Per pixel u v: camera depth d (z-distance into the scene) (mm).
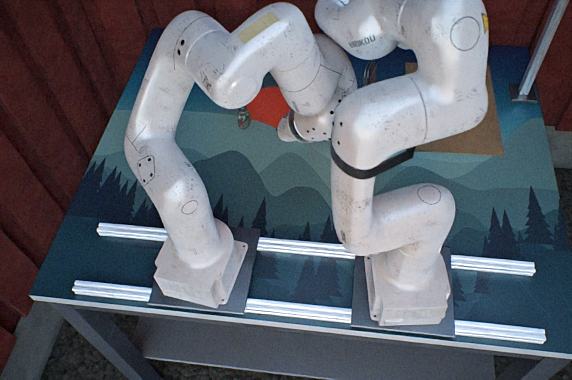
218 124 1221
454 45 511
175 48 695
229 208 1077
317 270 985
